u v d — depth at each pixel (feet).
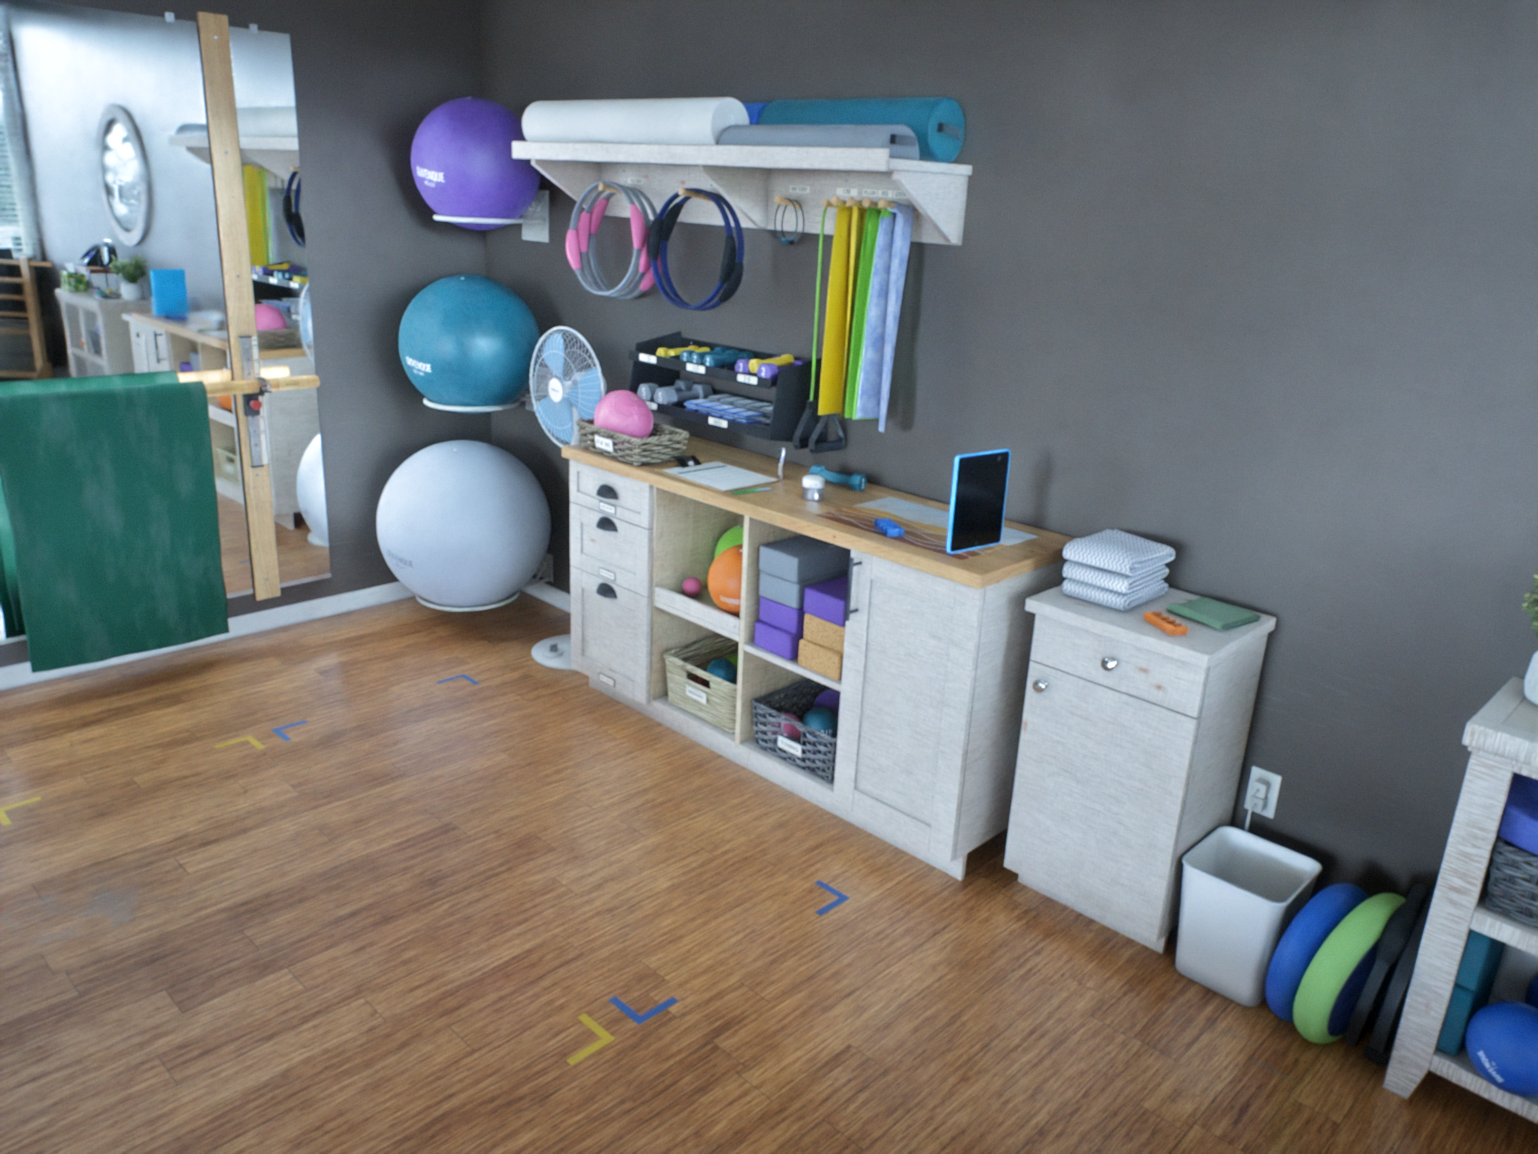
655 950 8.645
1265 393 8.435
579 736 11.903
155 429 12.209
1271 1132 7.237
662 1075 7.436
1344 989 7.568
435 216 13.389
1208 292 8.584
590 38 12.863
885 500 10.574
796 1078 7.471
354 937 8.611
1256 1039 8.047
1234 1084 7.620
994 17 9.370
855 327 10.423
